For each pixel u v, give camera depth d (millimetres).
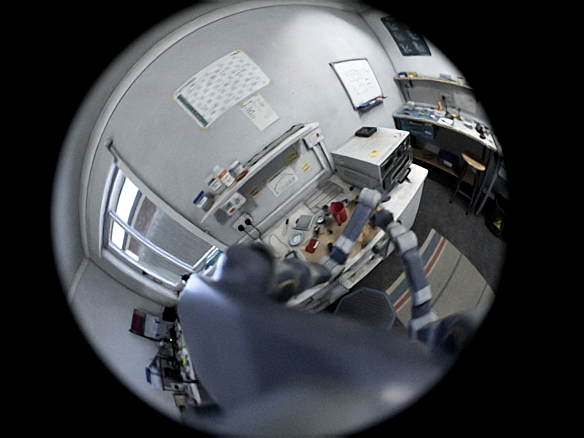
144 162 472
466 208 409
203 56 256
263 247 246
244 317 86
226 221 905
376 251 362
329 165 943
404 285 710
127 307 600
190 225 796
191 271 1150
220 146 638
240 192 832
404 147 445
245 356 59
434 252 626
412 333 136
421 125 562
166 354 525
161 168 549
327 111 698
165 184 608
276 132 700
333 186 851
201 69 316
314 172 935
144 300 937
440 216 699
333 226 710
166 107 371
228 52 294
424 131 584
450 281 360
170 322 1066
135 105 235
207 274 1093
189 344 87
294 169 873
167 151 519
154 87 242
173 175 607
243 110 566
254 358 56
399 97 690
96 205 296
